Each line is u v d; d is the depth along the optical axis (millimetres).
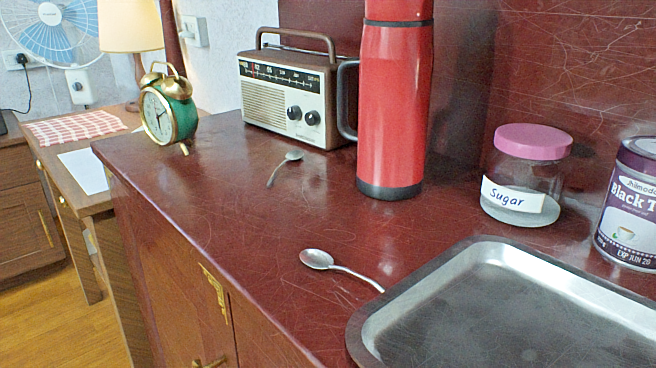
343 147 770
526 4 562
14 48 1928
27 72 1987
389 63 511
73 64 1713
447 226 531
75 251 1547
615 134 528
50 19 1567
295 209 572
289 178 658
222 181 651
